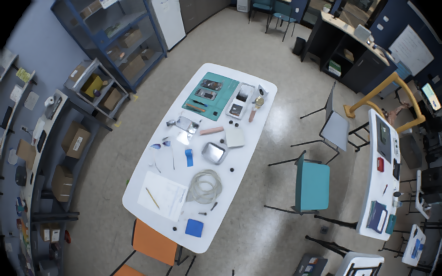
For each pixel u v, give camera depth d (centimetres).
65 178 106.8
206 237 65.1
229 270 117.3
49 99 66.7
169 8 137.3
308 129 161.2
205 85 89.9
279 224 131.4
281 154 152.7
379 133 80.7
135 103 175.6
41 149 63.4
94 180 144.2
